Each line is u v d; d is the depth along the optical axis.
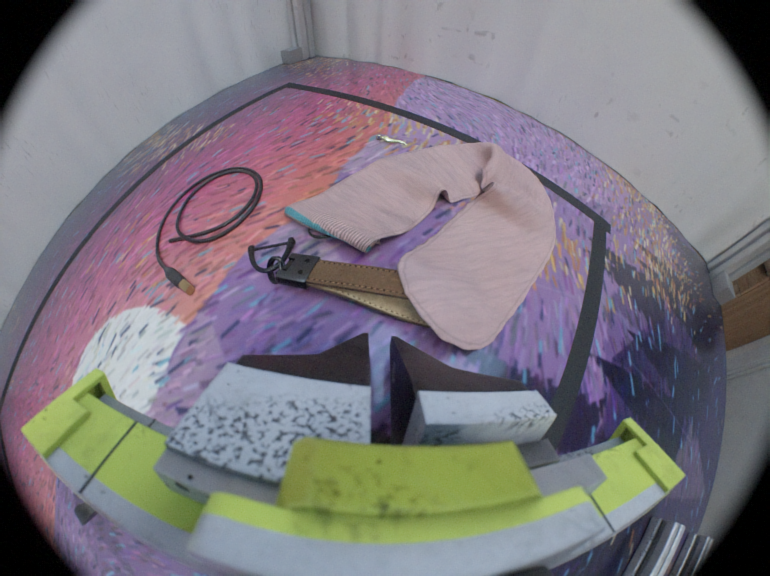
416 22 0.281
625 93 0.181
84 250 0.177
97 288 0.157
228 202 0.203
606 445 0.052
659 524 0.066
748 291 0.303
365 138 0.248
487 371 0.147
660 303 0.174
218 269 0.171
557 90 0.254
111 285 0.159
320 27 0.366
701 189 0.169
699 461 0.089
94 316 0.144
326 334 0.154
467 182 0.216
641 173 0.246
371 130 0.257
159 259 0.167
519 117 0.311
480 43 0.264
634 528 0.079
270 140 0.248
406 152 0.236
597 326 0.161
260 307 0.160
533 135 0.286
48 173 0.140
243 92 0.337
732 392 0.370
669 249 0.214
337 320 0.158
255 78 0.375
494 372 0.146
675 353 0.148
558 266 0.184
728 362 0.439
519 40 0.229
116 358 0.131
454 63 0.323
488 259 0.180
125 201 0.212
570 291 0.174
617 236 0.210
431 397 0.055
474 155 0.239
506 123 0.293
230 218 0.189
